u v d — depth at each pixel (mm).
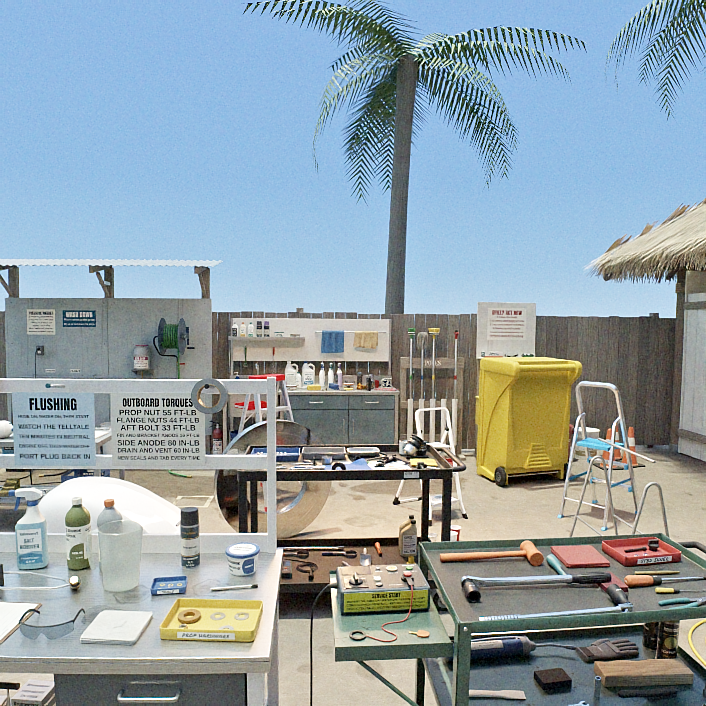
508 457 5604
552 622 1426
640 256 6871
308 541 3691
